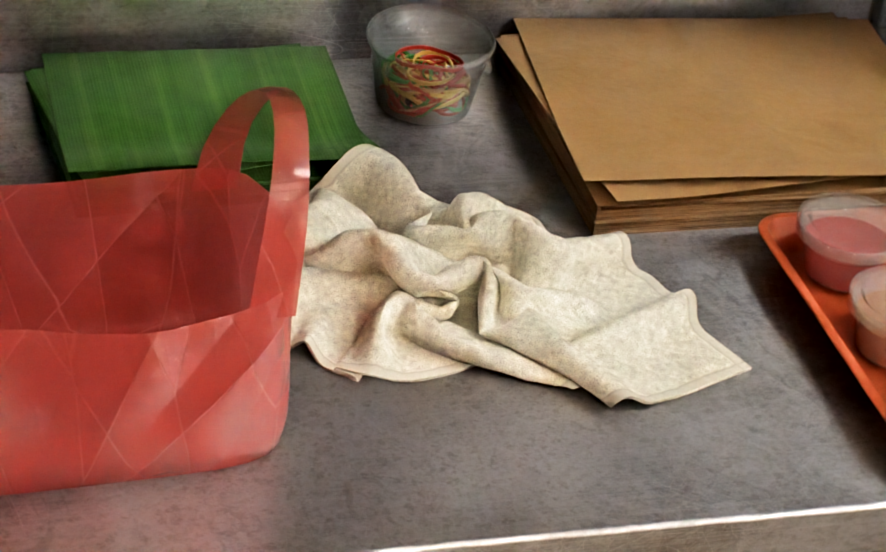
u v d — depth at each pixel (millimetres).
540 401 1644
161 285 1657
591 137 1864
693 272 1790
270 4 1947
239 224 1619
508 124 1936
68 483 1512
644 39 2000
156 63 1909
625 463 1599
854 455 1630
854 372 1665
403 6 1979
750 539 1577
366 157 1799
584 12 2025
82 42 1924
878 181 1866
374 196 1793
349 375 1640
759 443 1631
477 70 2002
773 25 2042
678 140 1872
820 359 1717
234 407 1521
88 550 1477
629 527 1547
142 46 1939
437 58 1952
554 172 1884
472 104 1956
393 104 1922
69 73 1885
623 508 1561
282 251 1483
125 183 1598
